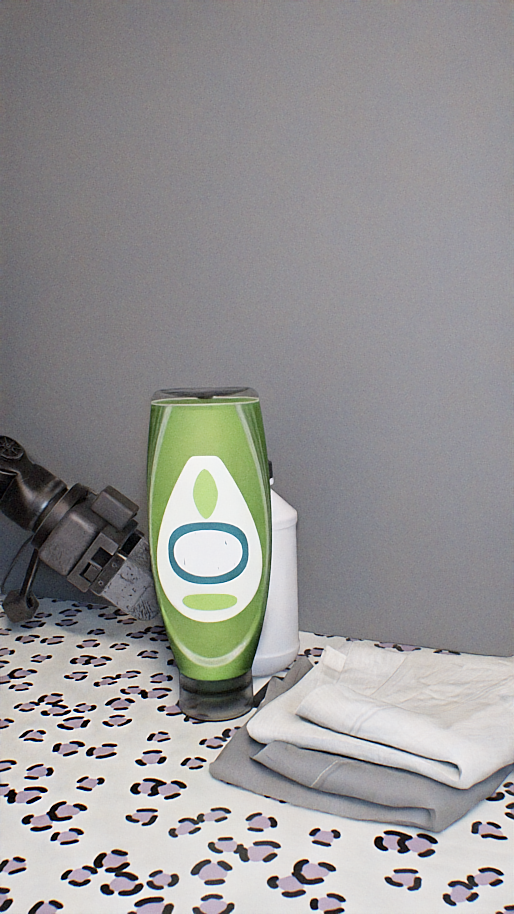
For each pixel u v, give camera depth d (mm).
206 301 833
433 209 737
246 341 824
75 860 512
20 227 903
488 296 731
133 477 898
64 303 897
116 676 761
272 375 819
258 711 657
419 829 532
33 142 880
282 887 484
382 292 765
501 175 711
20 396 938
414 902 469
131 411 886
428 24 715
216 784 588
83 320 891
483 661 661
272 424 827
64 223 881
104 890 485
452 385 754
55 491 805
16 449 813
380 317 770
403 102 732
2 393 947
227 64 787
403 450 781
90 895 482
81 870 503
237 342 828
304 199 779
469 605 780
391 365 773
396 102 735
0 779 602
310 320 795
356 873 494
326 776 549
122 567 780
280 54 767
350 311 779
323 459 812
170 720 679
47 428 930
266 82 776
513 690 614
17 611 845
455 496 769
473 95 710
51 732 665
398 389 774
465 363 747
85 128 854
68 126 862
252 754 589
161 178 831
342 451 804
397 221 750
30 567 837
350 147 756
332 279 781
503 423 743
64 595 958
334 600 831
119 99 835
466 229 729
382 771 545
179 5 796
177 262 839
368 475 798
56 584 960
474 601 778
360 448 796
